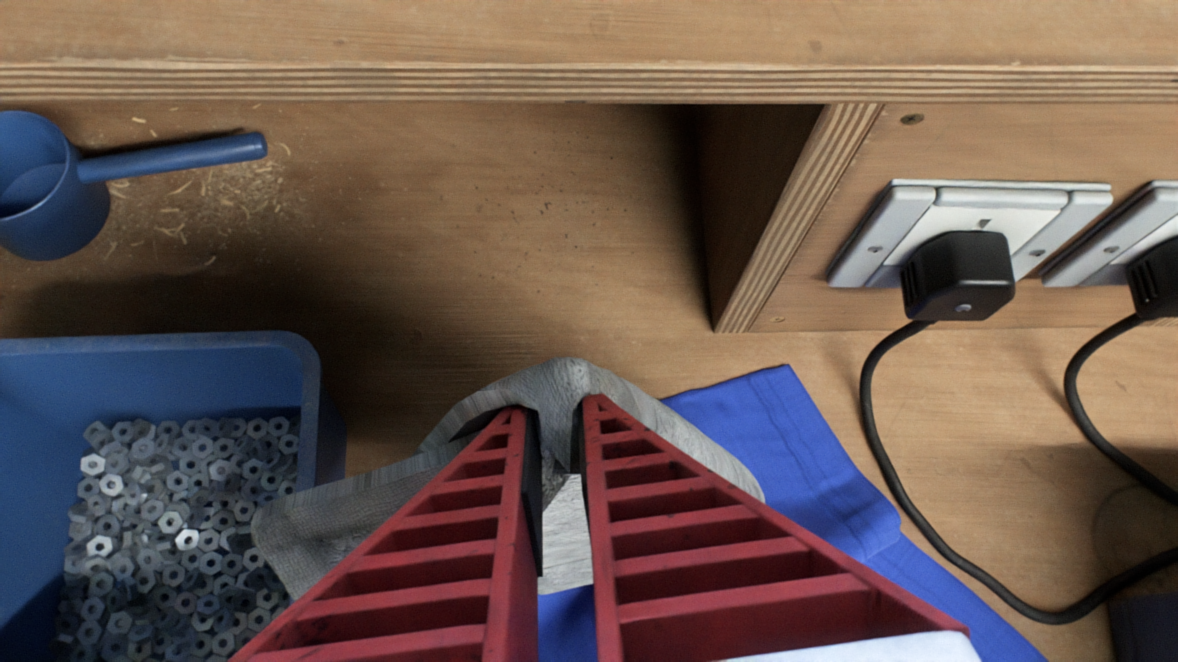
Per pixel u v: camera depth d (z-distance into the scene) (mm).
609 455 149
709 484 131
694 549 116
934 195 325
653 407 227
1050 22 255
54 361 361
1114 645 430
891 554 437
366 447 443
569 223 492
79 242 462
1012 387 473
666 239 492
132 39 236
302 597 117
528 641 122
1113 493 456
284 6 242
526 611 125
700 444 279
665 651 107
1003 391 472
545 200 496
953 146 305
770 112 349
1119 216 351
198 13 240
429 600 114
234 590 407
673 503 131
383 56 239
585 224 493
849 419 462
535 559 143
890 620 103
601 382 182
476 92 250
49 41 234
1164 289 360
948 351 478
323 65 237
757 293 423
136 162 443
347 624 114
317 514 175
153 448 427
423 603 114
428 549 124
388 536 130
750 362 470
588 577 367
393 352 461
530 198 496
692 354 470
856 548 414
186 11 240
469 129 510
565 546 312
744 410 458
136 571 409
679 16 249
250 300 466
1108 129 299
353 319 466
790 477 446
